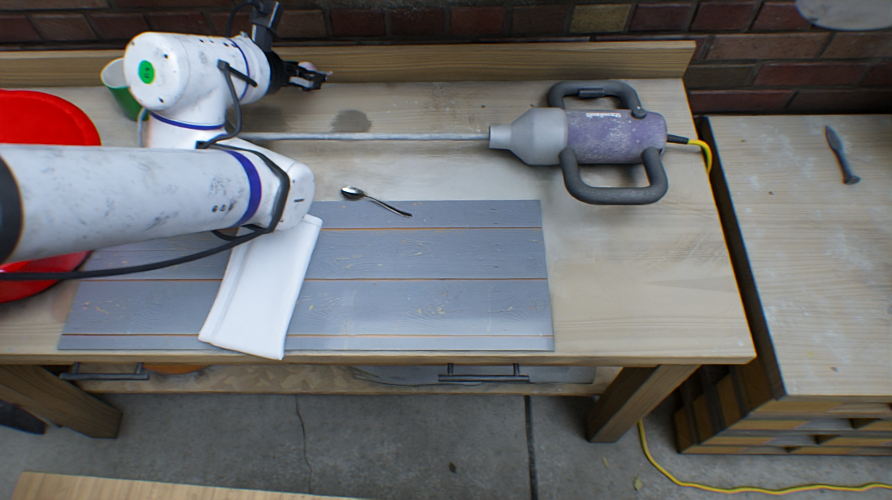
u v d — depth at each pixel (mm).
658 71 1185
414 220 1052
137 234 596
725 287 973
